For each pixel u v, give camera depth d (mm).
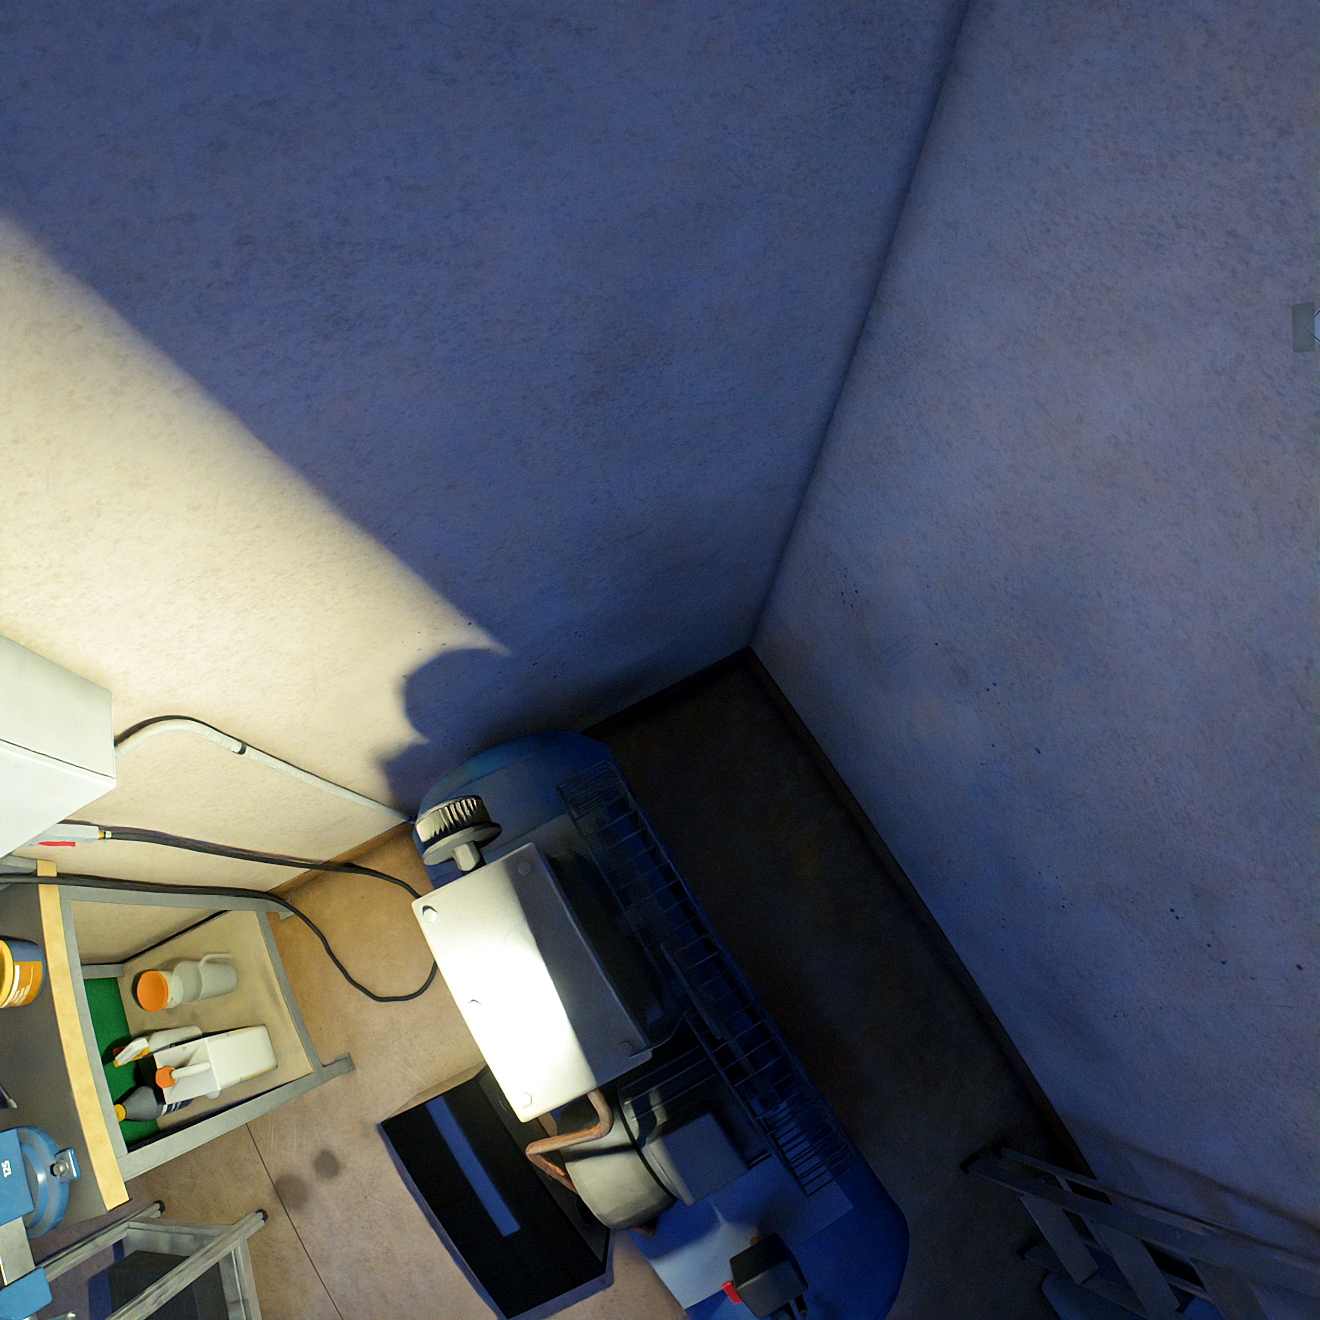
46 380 235
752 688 1743
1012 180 393
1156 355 377
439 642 833
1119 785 649
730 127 363
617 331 525
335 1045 1180
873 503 893
